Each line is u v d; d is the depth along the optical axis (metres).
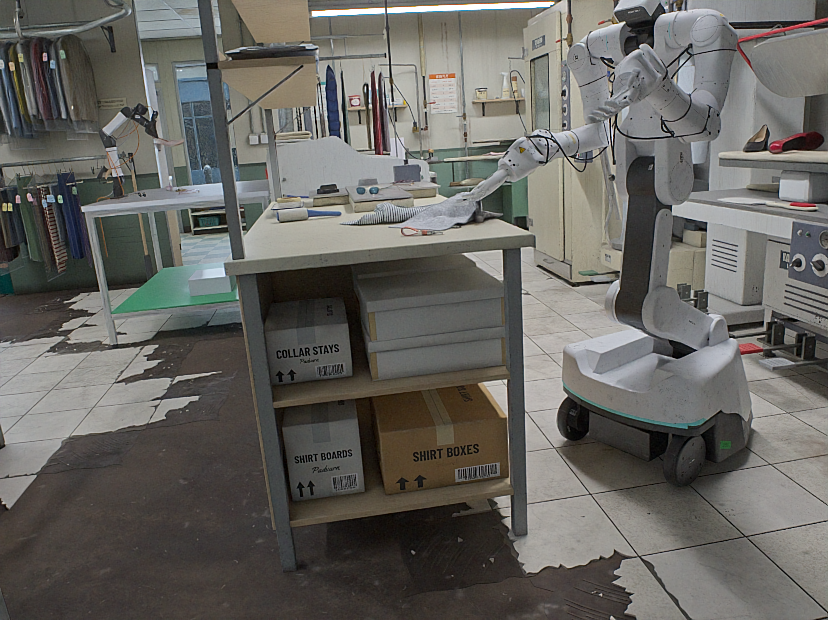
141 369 3.552
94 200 5.782
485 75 7.009
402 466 1.810
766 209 2.464
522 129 7.219
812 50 2.617
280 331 1.717
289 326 1.743
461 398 1.979
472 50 6.922
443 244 1.587
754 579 1.600
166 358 3.735
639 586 1.612
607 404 2.113
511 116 7.164
